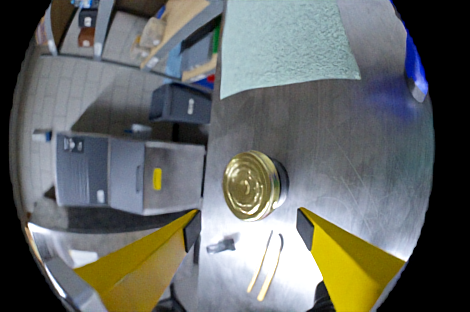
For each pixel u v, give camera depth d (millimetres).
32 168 963
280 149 260
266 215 209
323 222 75
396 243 97
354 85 172
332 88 198
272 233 257
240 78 331
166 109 1370
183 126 2298
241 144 322
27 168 885
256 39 303
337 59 188
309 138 224
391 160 129
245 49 325
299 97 238
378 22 118
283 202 248
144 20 1169
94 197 1137
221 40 387
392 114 128
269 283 237
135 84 1917
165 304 2288
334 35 186
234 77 345
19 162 737
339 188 185
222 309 323
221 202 353
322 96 210
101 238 1046
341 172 185
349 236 53
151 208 1318
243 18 332
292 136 245
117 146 1219
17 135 690
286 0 247
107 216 1356
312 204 213
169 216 1714
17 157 695
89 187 1107
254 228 285
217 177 367
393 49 109
